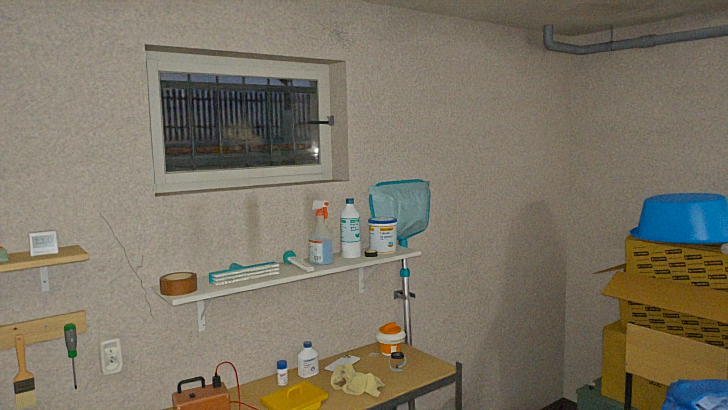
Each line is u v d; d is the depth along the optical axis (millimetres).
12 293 1551
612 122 2983
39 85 1548
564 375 3382
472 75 2644
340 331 2284
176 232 1824
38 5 1530
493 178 2808
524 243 3019
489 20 2634
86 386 1693
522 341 3087
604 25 2819
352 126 2231
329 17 2119
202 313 1879
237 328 1992
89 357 1691
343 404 1836
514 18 2601
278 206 2053
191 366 1897
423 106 2464
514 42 2817
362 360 2195
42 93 1554
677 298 2311
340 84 2232
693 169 2671
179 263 1840
